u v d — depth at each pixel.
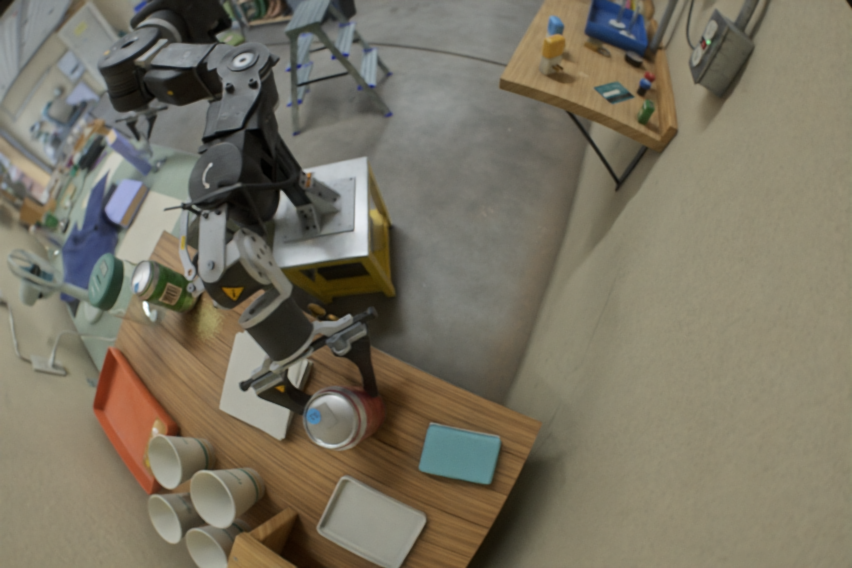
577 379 0.531
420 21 1.972
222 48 0.228
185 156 0.717
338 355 0.291
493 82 1.658
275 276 0.256
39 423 0.232
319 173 0.978
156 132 2.013
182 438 0.338
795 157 0.111
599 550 0.212
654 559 0.139
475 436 0.339
